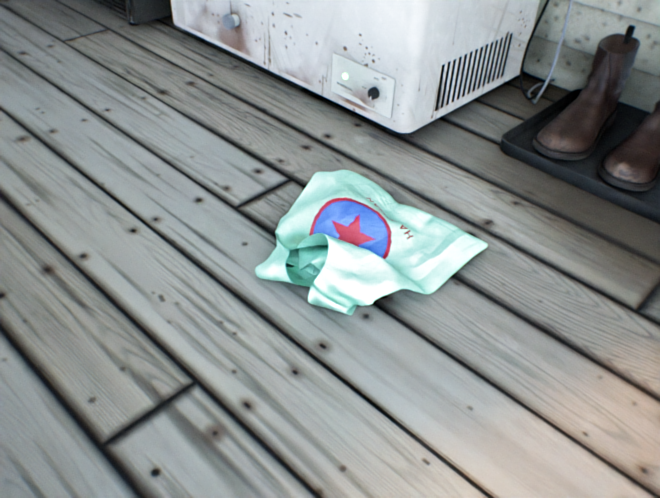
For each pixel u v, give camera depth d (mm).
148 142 1278
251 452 743
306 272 988
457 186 1205
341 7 1241
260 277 969
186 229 1066
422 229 1080
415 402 810
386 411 798
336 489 711
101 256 1003
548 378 851
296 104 1439
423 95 1250
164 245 1031
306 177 1206
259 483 714
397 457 748
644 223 1136
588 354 886
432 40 1182
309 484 716
